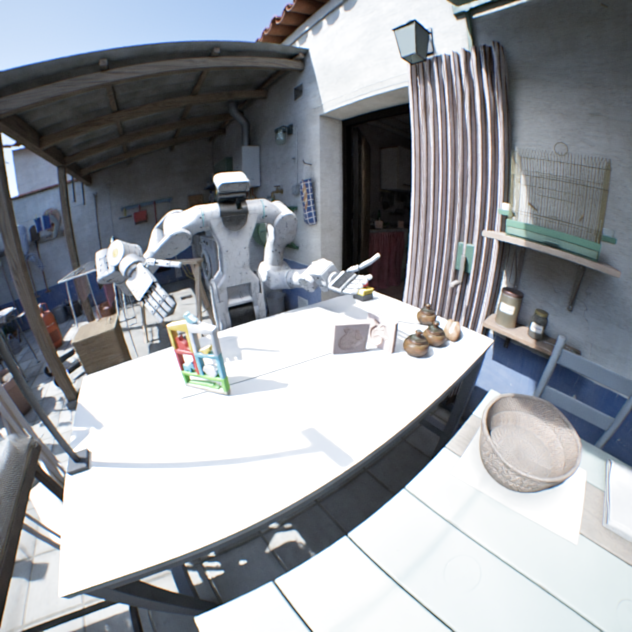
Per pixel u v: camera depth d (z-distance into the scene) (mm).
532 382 976
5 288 2091
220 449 459
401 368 709
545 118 549
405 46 695
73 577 154
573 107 439
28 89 506
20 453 270
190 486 371
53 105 762
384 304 1139
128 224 3341
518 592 163
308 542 808
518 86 560
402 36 666
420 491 363
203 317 2808
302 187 1872
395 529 305
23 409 1100
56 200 2308
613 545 154
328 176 1859
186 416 534
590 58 295
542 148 624
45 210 2234
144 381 637
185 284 4083
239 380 660
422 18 655
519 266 913
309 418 549
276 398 607
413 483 380
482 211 934
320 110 1537
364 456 453
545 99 507
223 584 599
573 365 556
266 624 173
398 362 736
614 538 162
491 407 439
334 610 194
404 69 915
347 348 780
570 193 590
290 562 721
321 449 472
